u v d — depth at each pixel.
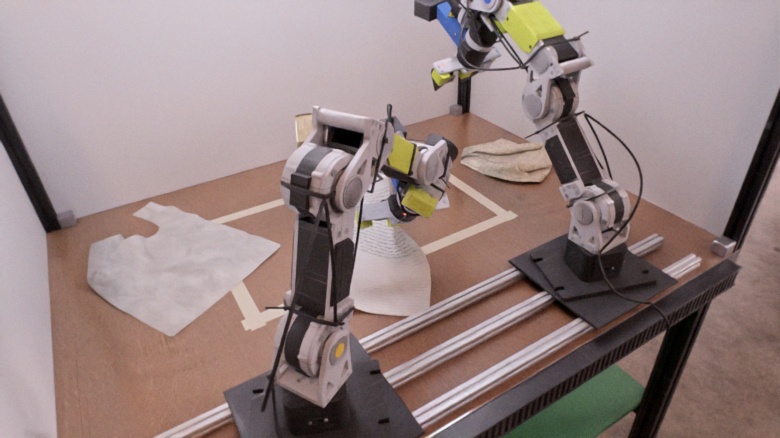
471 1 0.915
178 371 0.786
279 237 1.075
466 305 0.880
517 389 0.744
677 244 1.014
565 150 0.842
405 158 0.653
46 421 0.677
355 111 1.422
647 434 1.298
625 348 0.829
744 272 2.023
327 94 1.353
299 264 0.596
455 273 0.960
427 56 1.466
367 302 0.894
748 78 0.895
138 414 0.724
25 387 0.644
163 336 0.848
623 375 1.347
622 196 0.824
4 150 0.997
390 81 1.438
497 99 1.480
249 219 1.136
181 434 0.673
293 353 0.593
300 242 0.587
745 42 0.882
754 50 0.874
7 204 0.874
